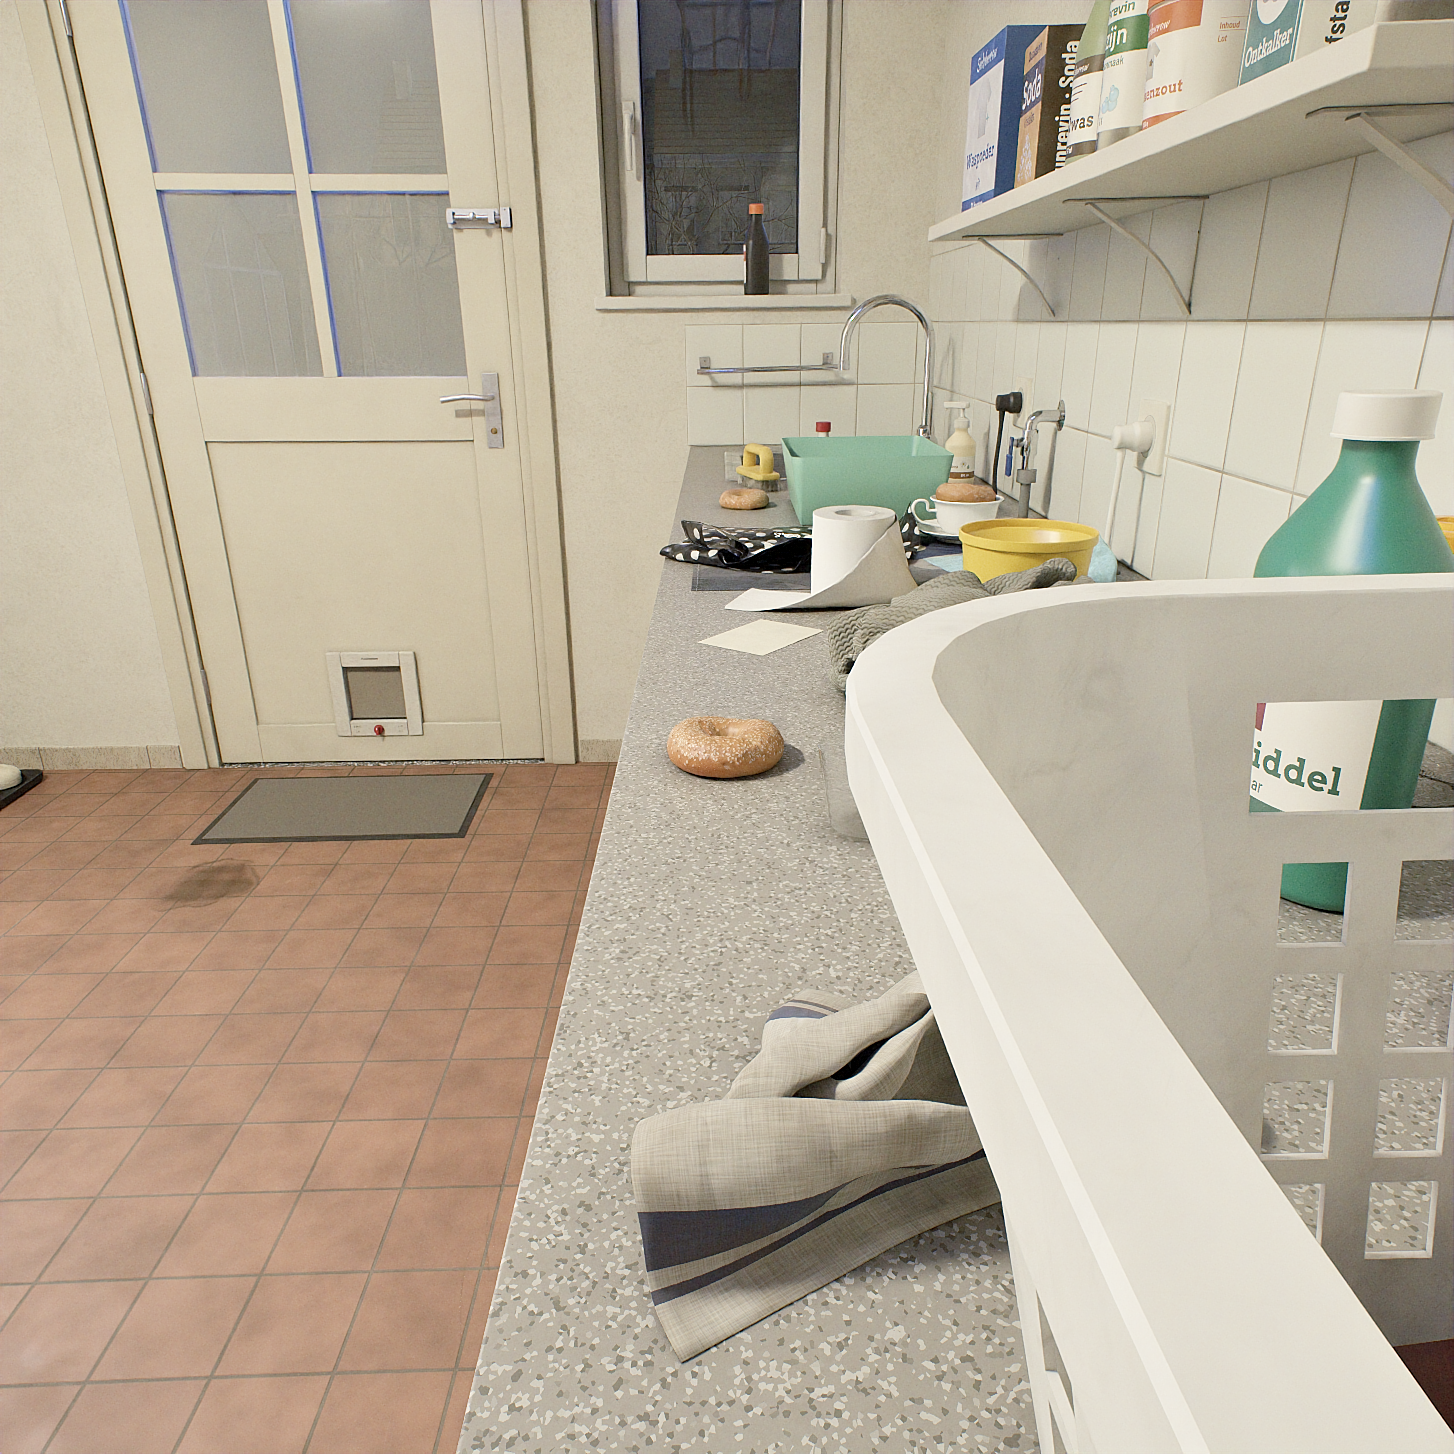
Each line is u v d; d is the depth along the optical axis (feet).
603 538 9.773
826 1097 1.376
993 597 0.961
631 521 9.721
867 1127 1.220
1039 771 0.937
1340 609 0.970
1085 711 0.959
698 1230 1.199
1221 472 3.813
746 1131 1.215
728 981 1.782
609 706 10.347
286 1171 5.496
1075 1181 0.313
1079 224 5.007
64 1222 5.227
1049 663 0.933
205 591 9.929
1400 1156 1.081
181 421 9.401
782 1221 1.238
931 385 7.955
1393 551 1.769
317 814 9.420
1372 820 1.011
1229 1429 0.244
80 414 9.364
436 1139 5.687
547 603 9.902
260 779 10.162
